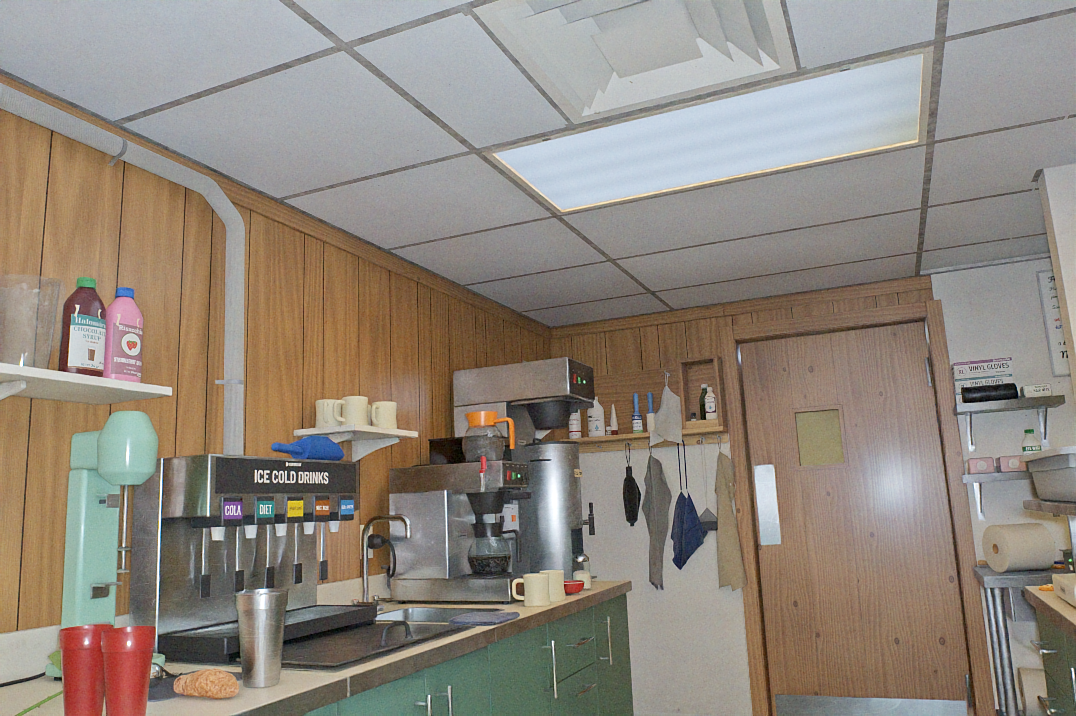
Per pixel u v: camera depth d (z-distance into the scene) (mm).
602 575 4282
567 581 2901
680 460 4206
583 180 2562
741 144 2349
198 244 2270
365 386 2931
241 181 2429
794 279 3828
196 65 1790
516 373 3283
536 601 2551
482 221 2863
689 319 4297
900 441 3861
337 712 1578
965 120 2237
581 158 2397
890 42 1830
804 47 1835
